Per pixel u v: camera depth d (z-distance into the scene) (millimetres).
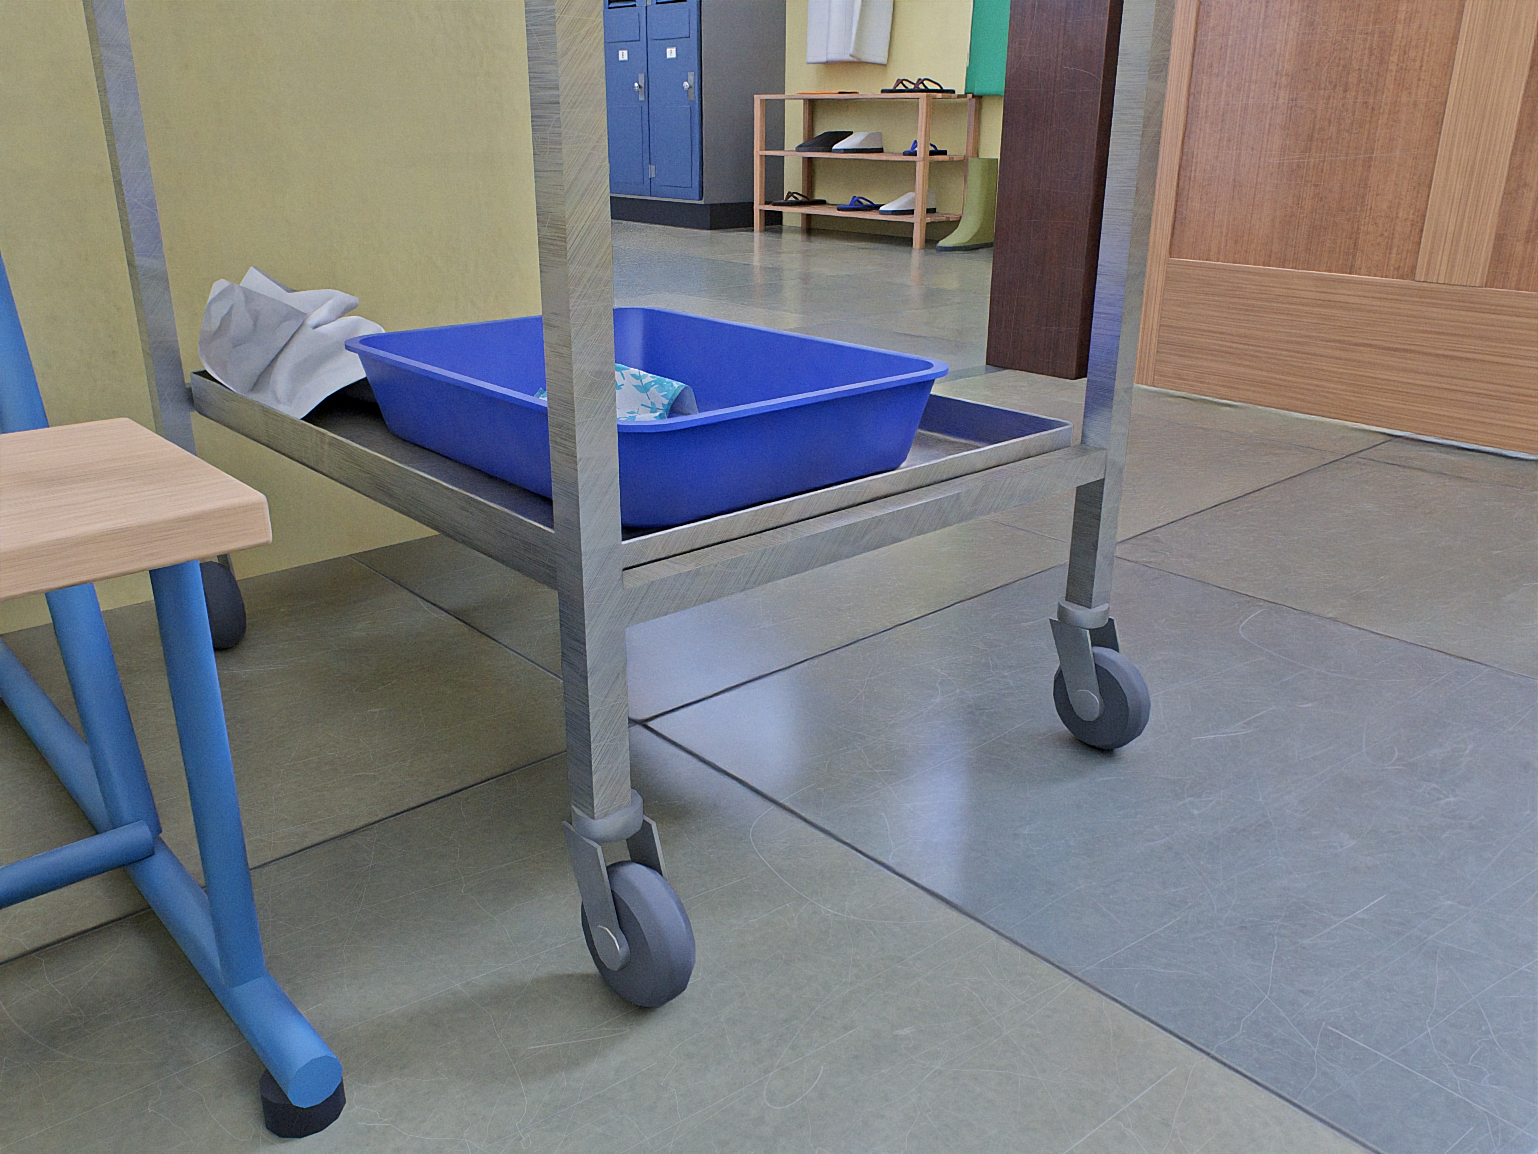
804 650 1061
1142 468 1617
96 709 689
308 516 1243
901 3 4445
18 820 800
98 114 1028
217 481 466
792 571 657
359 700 966
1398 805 827
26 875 645
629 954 617
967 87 4315
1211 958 676
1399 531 1377
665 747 897
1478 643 1084
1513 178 1597
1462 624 1124
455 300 1288
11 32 974
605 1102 575
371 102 1176
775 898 725
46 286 1036
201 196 1098
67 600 683
